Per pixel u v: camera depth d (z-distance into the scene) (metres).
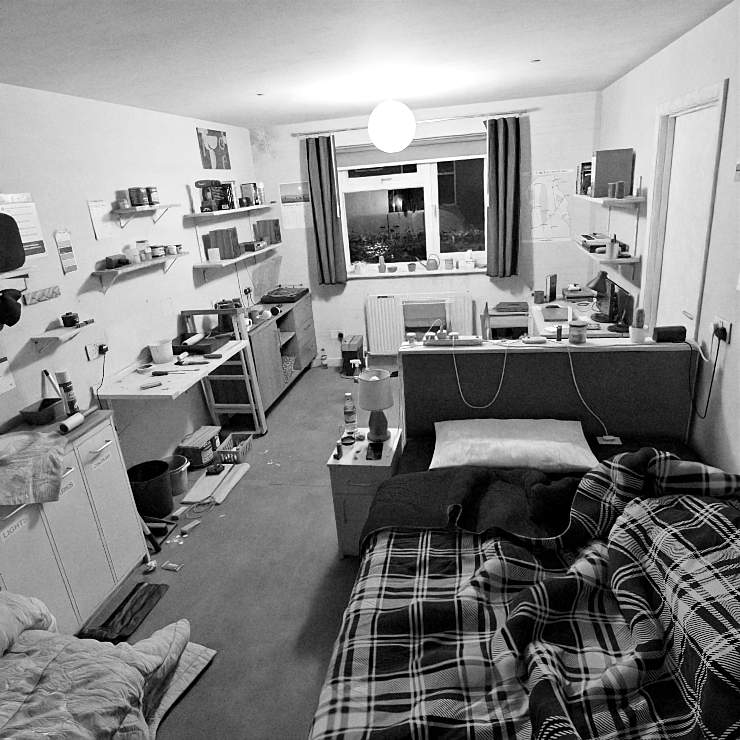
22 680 1.568
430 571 1.681
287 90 3.124
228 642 2.189
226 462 3.656
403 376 2.613
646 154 3.092
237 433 3.854
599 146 4.315
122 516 2.525
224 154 4.357
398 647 1.410
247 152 4.790
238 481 3.422
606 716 1.176
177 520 3.057
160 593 2.486
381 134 3.280
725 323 2.090
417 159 4.691
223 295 4.330
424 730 1.170
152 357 3.363
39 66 2.104
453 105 4.399
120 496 2.513
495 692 1.249
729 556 1.347
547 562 1.674
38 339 2.453
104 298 2.955
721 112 2.082
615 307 3.489
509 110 4.354
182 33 1.864
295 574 2.550
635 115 3.297
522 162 4.470
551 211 4.557
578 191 4.006
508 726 1.177
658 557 1.481
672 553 1.425
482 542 1.791
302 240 5.077
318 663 2.057
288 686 1.970
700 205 2.507
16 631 1.718
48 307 2.567
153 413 3.392
